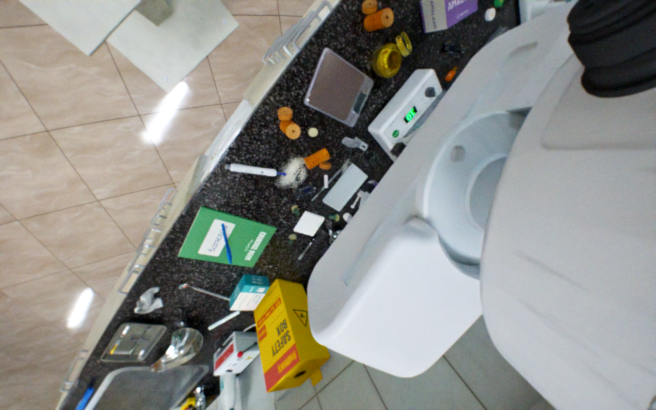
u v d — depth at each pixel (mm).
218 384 873
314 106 465
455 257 79
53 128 831
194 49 926
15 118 754
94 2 353
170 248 492
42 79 743
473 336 422
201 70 987
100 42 385
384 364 76
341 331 68
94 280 1232
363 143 590
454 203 74
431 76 494
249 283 618
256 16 974
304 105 468
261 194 531
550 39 72
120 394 784
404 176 108
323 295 98
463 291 73
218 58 994
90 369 555
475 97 95
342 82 463
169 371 974
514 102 70
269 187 531
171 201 961
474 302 75
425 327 73
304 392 609
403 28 475
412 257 66
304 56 417
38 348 1257
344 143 561
